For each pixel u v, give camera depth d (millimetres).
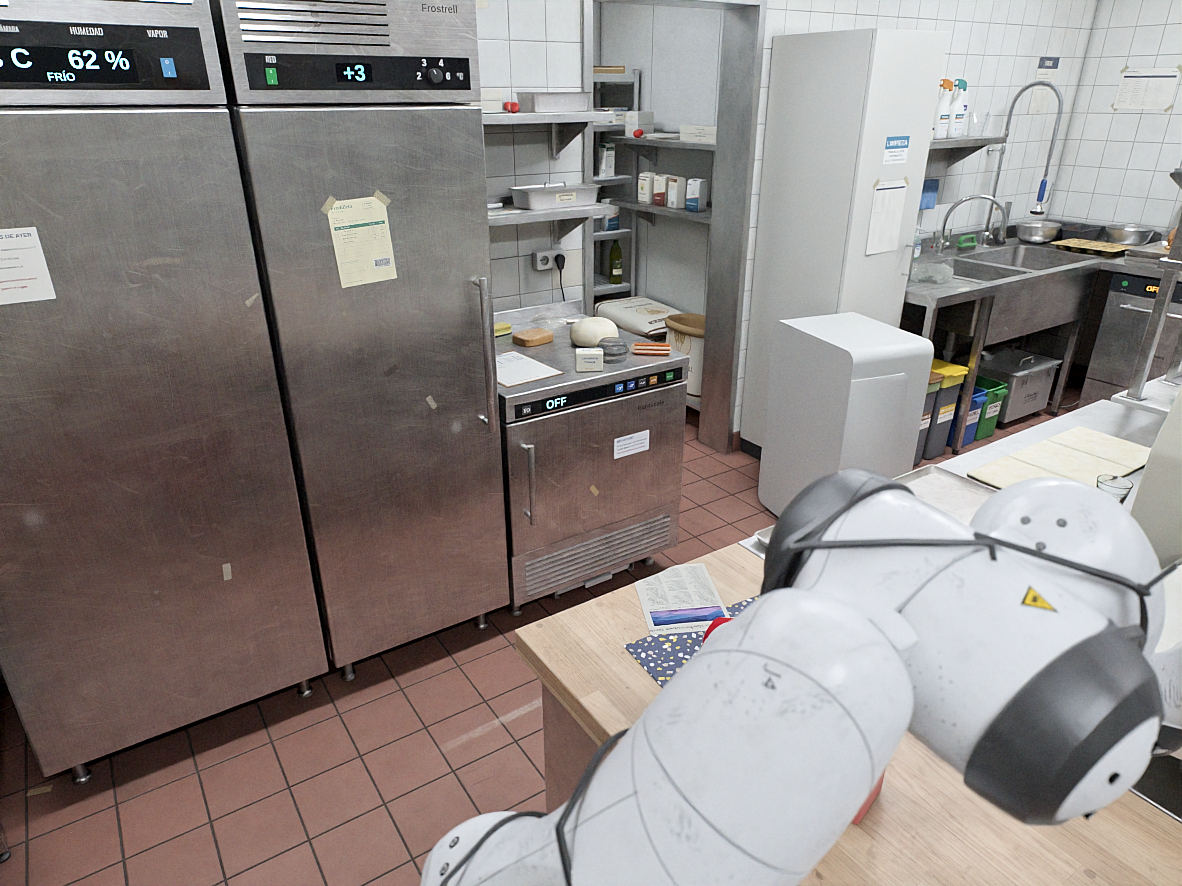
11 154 1560
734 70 3474
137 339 1792
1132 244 4522
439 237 2104
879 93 3093
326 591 2283
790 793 352
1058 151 4891
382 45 1867
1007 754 363
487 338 2221
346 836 2025
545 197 2814
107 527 1895
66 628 1923
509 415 2425
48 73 1550
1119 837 979
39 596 1865
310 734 2345
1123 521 445
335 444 2143
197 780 2192
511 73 2806
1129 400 2349
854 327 3161
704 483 3835
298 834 2031
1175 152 4437
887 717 356
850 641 363
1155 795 1037
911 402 3046
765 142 3547
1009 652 374
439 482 2368
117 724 2076
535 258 3086
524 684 2541
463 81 2000
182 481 1954
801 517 462
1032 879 927
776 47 3376
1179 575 1264
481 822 511
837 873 933
